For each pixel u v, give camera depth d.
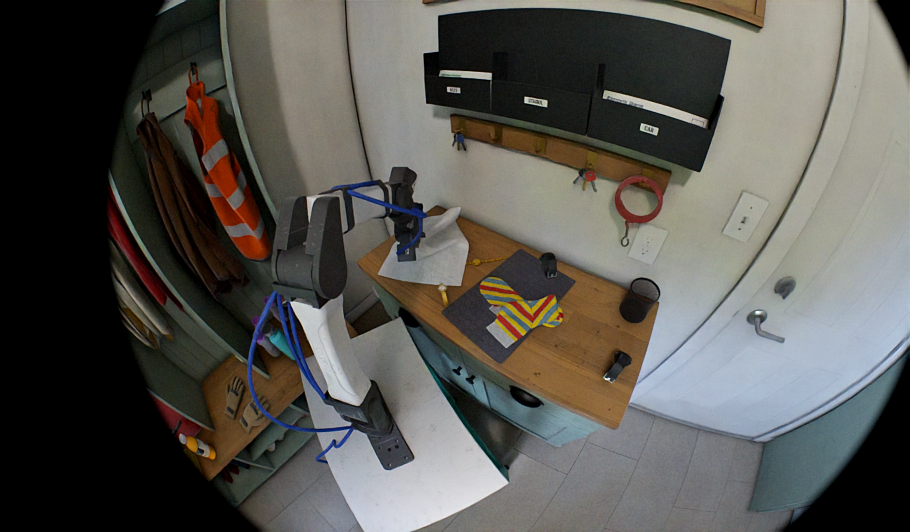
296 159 0.867
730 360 0.640
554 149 0.628
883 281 0.213
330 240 0.263
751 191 0.424
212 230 0.520
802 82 0.261
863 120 0.188
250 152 0.490
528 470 0.837
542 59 0.535
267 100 0.656
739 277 0.519
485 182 0.833
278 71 0.646
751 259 0.482
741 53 0.315
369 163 1.217
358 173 1.193
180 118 0.329
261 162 0.720
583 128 0.512
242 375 0.581
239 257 0.689
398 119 0.914
